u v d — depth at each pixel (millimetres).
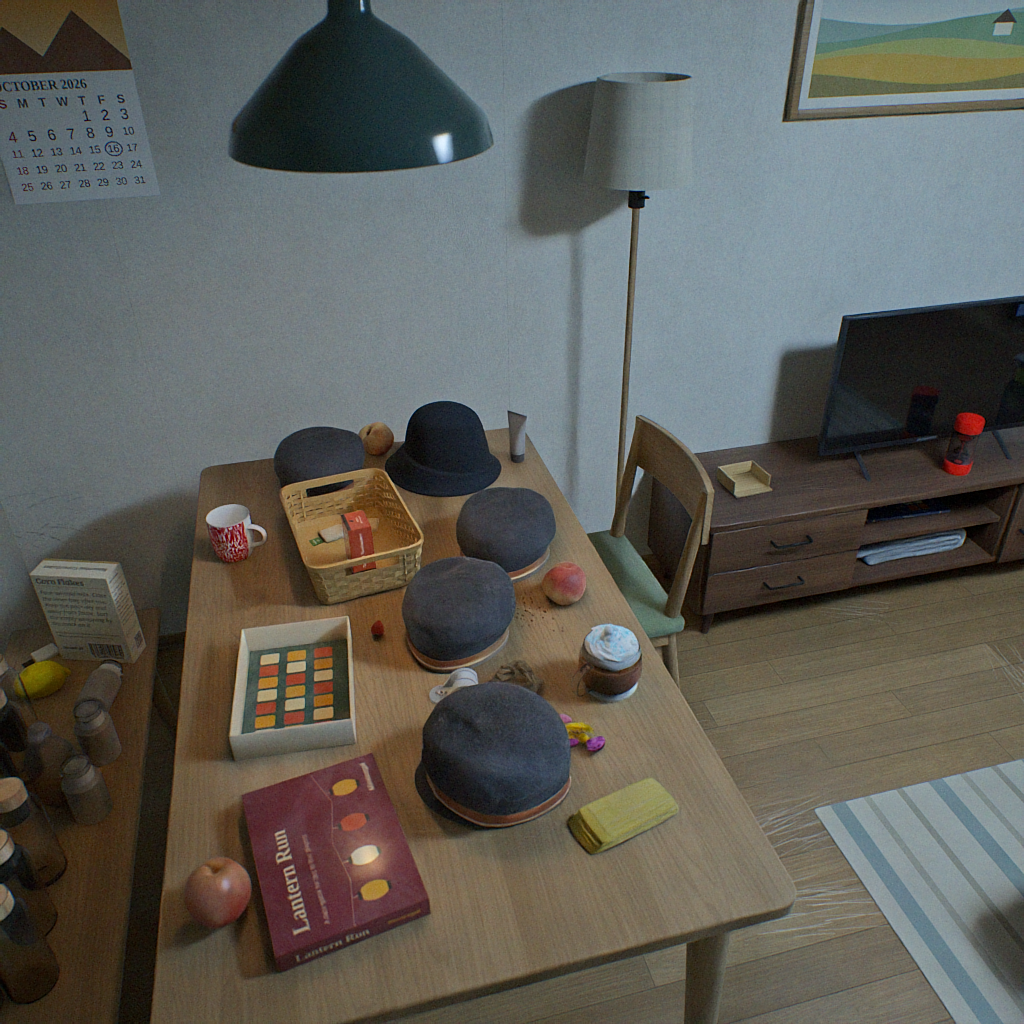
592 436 2588
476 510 1689
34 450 2192
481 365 2378
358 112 1016
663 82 1859
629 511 2770
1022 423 2694
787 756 2227
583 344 2423
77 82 1811
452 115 1067
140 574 2450
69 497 2280
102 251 1993
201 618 1607
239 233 2047
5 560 2211
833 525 2457
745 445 2749
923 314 2386
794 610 2722
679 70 2105
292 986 1028
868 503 2445
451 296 2256
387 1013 1005
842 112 2236
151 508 2354
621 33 2029
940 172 2423
